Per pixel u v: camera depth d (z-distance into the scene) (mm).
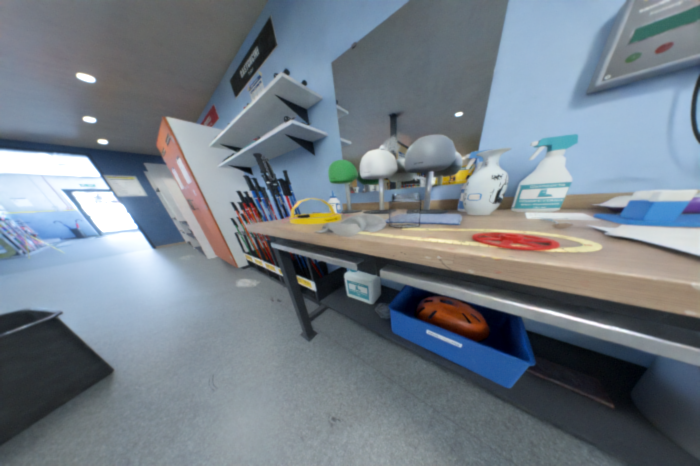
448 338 546
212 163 1529
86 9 823
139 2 808
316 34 759
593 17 381
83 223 5278
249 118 1013
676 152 386
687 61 323
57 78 1223
